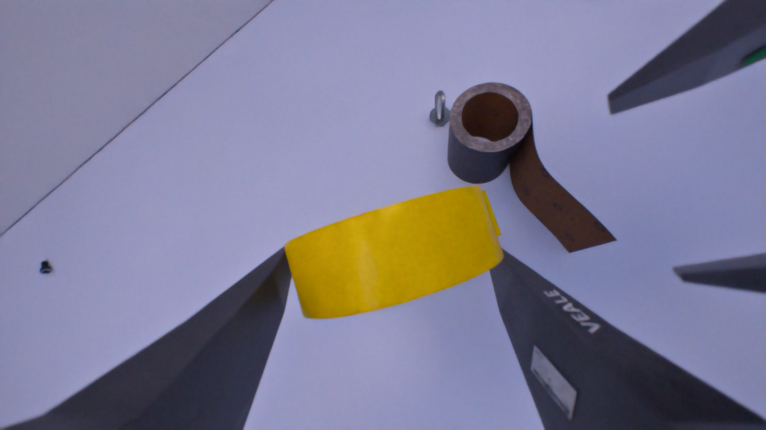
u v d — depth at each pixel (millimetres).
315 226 301
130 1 304
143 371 53
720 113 246
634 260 234
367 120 317
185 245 329
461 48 313
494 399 233
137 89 368
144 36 333
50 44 291
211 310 68
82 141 373
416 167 292
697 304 219
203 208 335
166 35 345
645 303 226
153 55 352
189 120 372
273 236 308
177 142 367
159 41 345
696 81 56
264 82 360
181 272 322
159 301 319
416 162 293
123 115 380
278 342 281
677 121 251
